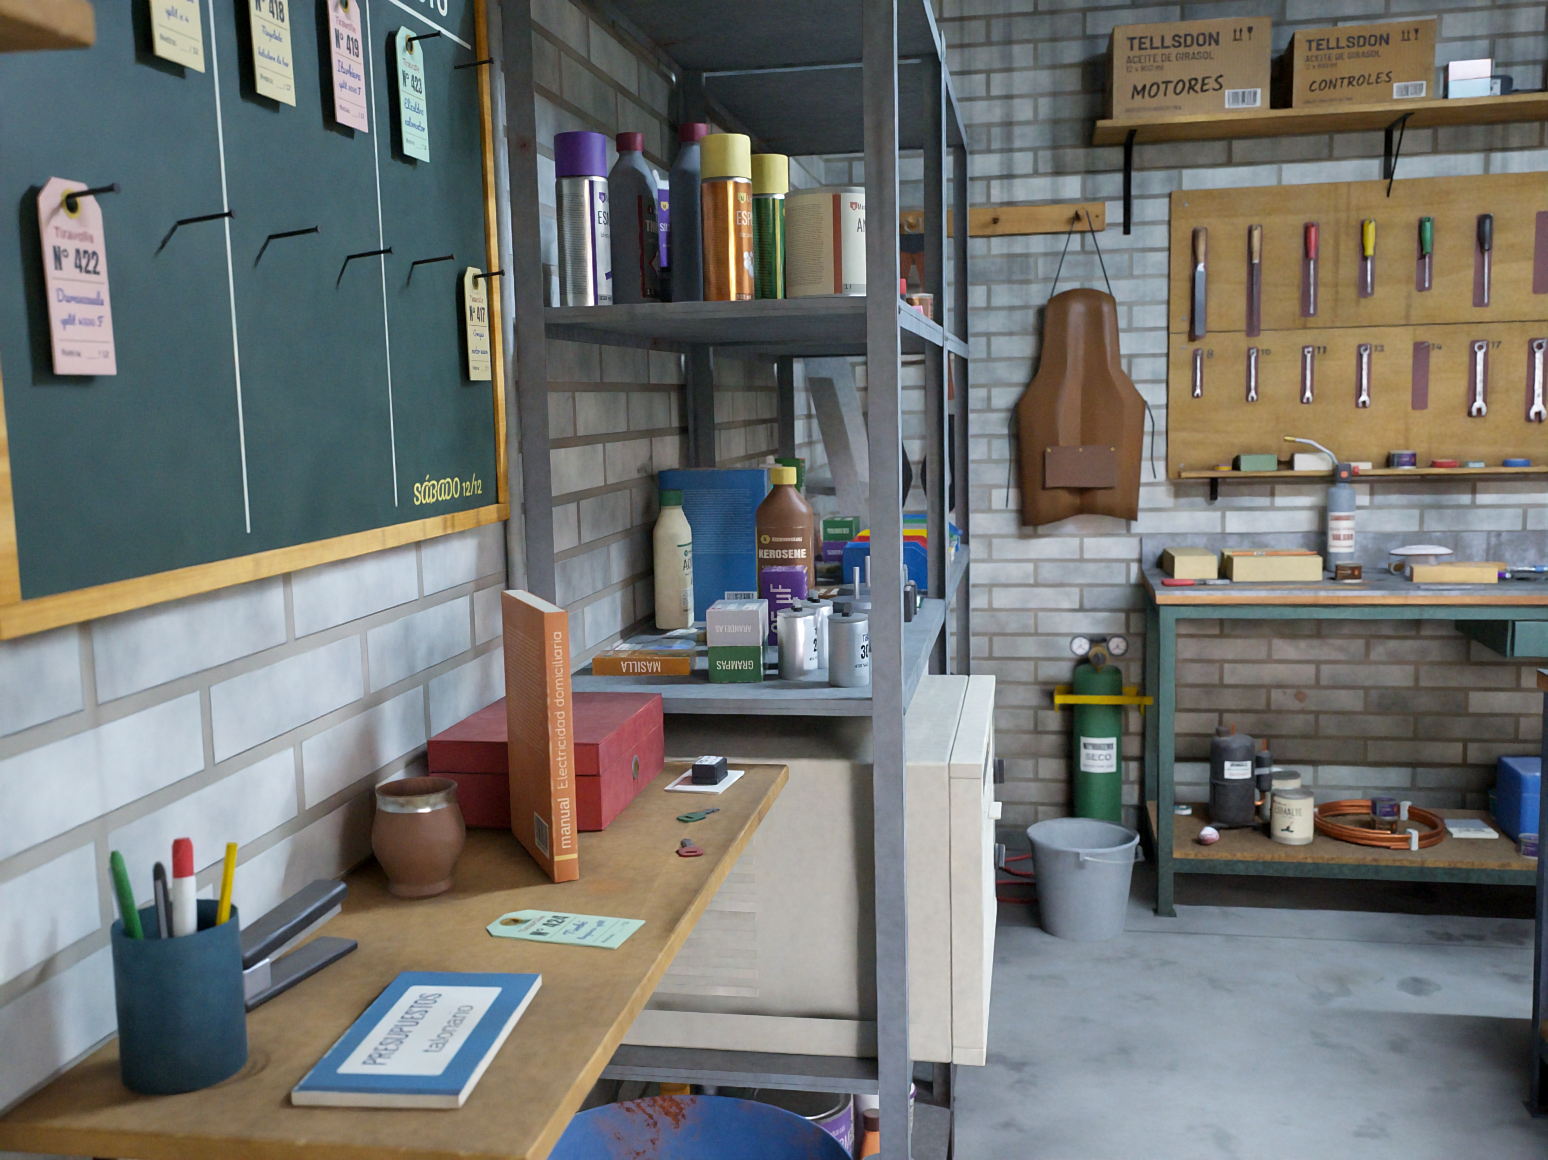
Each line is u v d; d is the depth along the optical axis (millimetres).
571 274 1820
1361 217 4136
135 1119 895
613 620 2209
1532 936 3773
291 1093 922
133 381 1015
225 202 1131
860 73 2615
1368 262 4118
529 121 1706
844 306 1671
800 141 3289
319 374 1276
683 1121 1768
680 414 2627
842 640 1794
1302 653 4328
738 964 1849
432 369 1514
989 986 2001
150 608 1058
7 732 913
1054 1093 2980
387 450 1409
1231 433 4268
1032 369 4361
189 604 1106
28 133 913
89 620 991
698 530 2349
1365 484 4239
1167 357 4290
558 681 1290
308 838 1286
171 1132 879
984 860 1827
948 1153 2719
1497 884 4165
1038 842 3798
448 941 1175
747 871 1831
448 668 1590
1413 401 4171
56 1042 959
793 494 2187
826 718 2024
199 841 1120
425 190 1498
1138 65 3933
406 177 1454
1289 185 4158
